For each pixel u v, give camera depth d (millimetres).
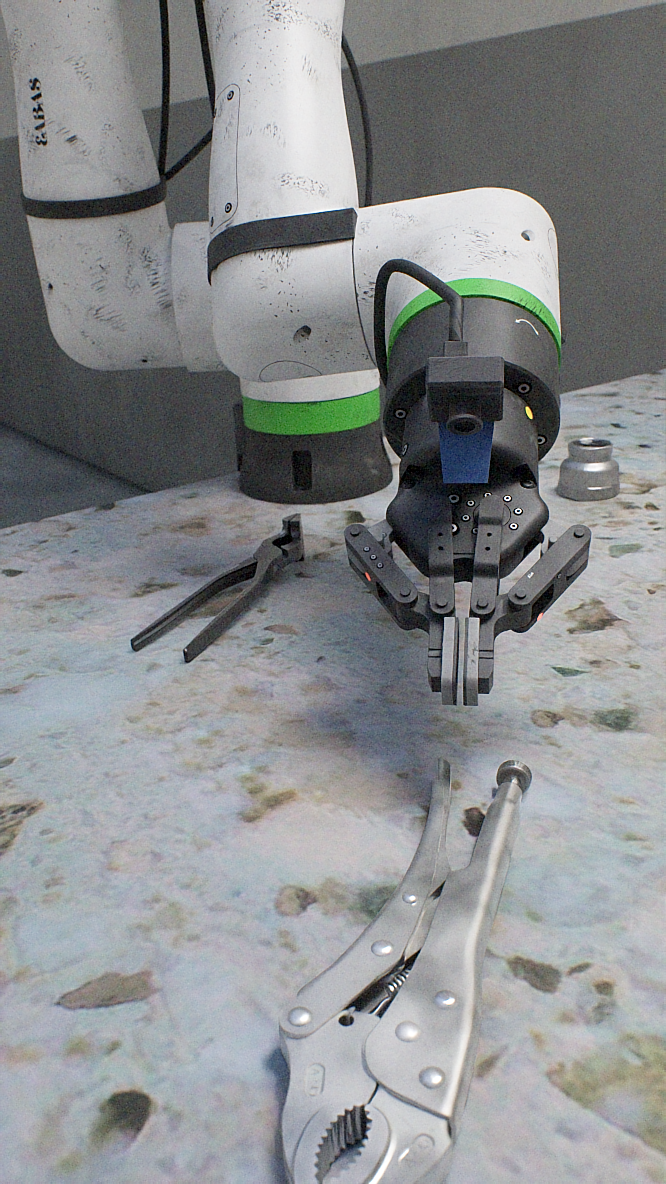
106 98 803
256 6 645
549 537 486
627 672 586
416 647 632
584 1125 311
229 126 646
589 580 718
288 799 484
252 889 424
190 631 675
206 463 3055
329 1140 298
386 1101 306
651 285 1594
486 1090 325
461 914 379
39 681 618
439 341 531
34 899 426
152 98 2727
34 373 4122
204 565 791
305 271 616
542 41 1639
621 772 490
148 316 876
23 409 4367
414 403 546
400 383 537
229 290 636
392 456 1067
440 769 477
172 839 460
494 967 375
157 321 878
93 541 861
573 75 1608
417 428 523
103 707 582
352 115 2073
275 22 643
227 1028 355
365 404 923
